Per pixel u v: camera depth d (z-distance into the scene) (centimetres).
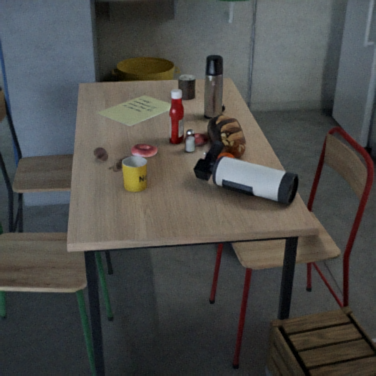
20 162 281.8
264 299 267.6
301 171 375.8
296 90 458.2
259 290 273.1
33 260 214.5
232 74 445.1
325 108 468.1
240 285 276.1
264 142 236.1
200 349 240.2
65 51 296.7
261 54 440.5
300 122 444.3
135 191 200.1
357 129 399.0
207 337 246.2
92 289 188.1
